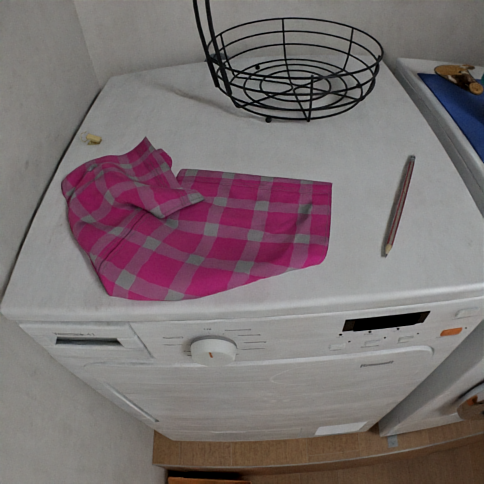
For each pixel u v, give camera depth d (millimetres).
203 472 1177
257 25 714
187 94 613
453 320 394
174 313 355
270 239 384
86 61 729
